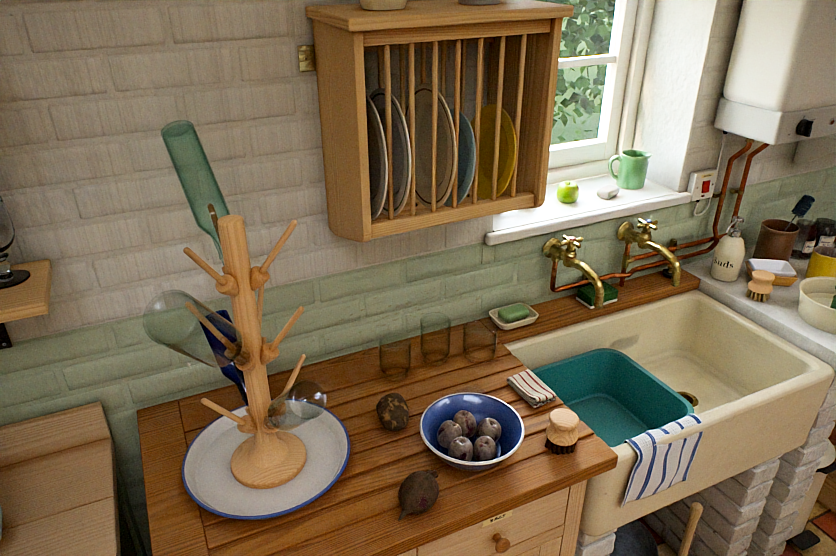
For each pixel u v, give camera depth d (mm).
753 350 1764
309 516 1156
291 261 1422
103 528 1179
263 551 1085
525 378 1479
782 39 1547
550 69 1214
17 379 1277
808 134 1625
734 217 1850
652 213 1857
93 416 1355
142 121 1165
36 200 1148
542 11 1135
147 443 1320
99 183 1183
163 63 1138
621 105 1938
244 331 1093
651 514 2175
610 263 1878
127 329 1329
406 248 1540
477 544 1265
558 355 1774
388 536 1110
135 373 1380
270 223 1364
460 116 1269
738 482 1794
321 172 1360
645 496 1423
